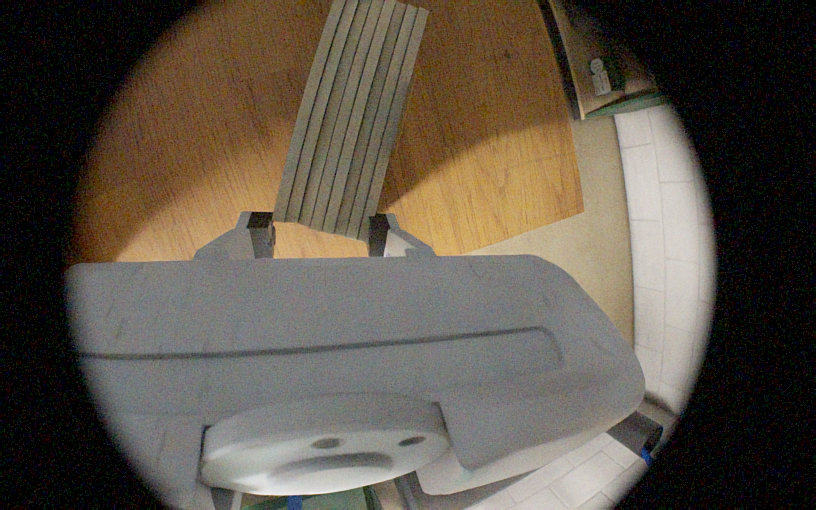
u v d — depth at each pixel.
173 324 0.072
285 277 0.091
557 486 1.359
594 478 1.313
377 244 0.142
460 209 0.238
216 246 0.109
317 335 0.077
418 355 0.080
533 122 0.243
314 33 0.190
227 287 0.085
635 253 1.515
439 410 0.066
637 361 0.076
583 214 1.403
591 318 0.090
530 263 0.115
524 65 0.233
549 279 0.109
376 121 0.139
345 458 0.058
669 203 1.236
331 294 0.089
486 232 0.248
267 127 0.193
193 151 0.184
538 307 0.097
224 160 0.190
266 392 0.066
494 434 0.056
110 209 0.174
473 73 0.223
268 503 1.073
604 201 1.429
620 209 1.469
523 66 0.233
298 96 0.195
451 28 0.213
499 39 0.224
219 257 0.104
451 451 0.073
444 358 0.080
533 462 0.072
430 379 0.075
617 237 1.492
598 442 1.515
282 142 0.197
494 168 0.240
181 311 0.076
